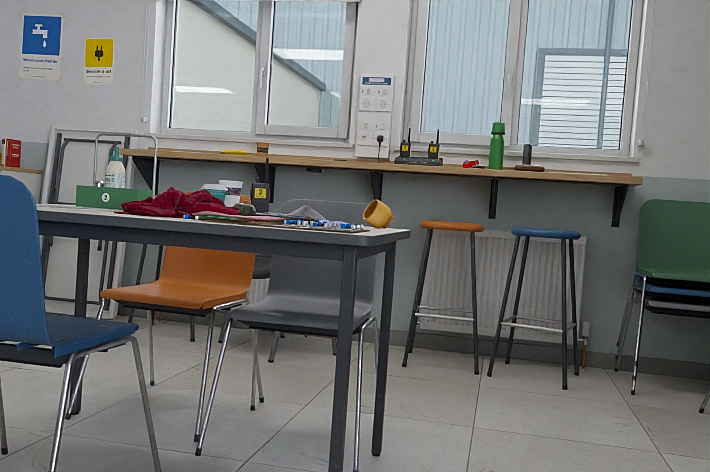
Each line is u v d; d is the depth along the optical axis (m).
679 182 3.816
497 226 4.024
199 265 2.803
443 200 4.084
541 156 3.942
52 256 4.488
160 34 4.497
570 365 3.942
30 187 4.524
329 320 2.170
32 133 4.632
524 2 4.077
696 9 3.774
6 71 4.658
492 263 3.942
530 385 3.400
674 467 2.384
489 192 4.028
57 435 1.539
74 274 4.446
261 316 2.199
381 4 4.125
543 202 3.967
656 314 3.860
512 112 4.109
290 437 2.404
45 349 1.642
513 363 3.886
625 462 2.395
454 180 4.067
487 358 3.971
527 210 3.986
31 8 4.605
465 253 3.967
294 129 4.366
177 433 2.367
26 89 4.631
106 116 4.518
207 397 2.813
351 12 4.268
